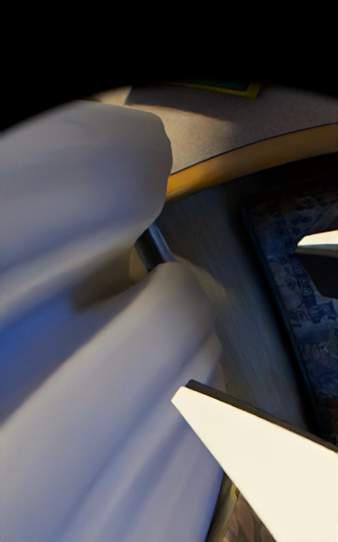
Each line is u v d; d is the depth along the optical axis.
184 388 0.062
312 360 0.570
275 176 0.642
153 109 0.166
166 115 0.170
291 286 0.496
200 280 0.373
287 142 0.173
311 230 0.417
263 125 0.165
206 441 0.053
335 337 0.521
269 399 0.516
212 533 0.315
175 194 0.231
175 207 0.333
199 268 0.373
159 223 0.309
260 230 0.448
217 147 0.188
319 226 0.408
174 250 0.332
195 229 0.368
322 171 0.597
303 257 0.060
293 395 0.607
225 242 0.433
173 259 0.301
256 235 0.457
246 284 0.479
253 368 0.477
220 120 0.168
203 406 0.057
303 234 0.427
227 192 0.454
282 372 0.571
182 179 0.217
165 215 0.318
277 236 0.442
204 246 0.384
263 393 0.499
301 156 0.183
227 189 0.455
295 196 0.397
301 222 0.415
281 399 0.557
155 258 0.300
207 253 0.390
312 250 0.057
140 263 0.243
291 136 0.168
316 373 0.583
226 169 0.204
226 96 0.149
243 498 0.258
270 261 0.480
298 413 0.622
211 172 0.208
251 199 0.500
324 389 0.598
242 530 0.249
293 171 0.619
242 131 0.173
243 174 0.209
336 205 0.380
